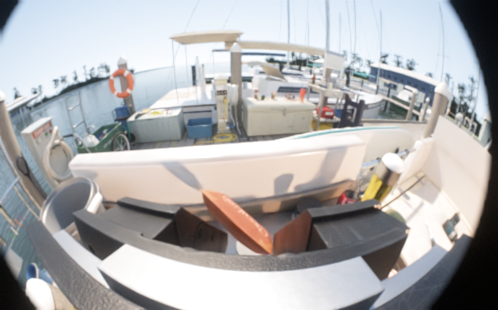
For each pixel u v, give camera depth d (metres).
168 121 2.401
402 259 0.156
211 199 0.110
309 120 2.630
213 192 0.129
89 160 0.308
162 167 0.321
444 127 0.427
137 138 2.467
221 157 0.335
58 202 0.204
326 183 0.427
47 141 0.786
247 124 2.569
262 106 2.395
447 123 0.388
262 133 2.653
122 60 2.205
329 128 2.820
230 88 2.495
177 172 0.332
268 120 2.544
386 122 3.616
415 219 0.378
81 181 0.264
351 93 2.386
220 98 2.506
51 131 0.837
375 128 1.029
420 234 0.289
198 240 0.053
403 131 1.085
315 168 0.383
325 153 0.361
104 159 0.316
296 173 0.380
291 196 0.399
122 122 2.493
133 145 2.432
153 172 0.325
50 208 0.170
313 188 0.427
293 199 0.395
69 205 0.238
